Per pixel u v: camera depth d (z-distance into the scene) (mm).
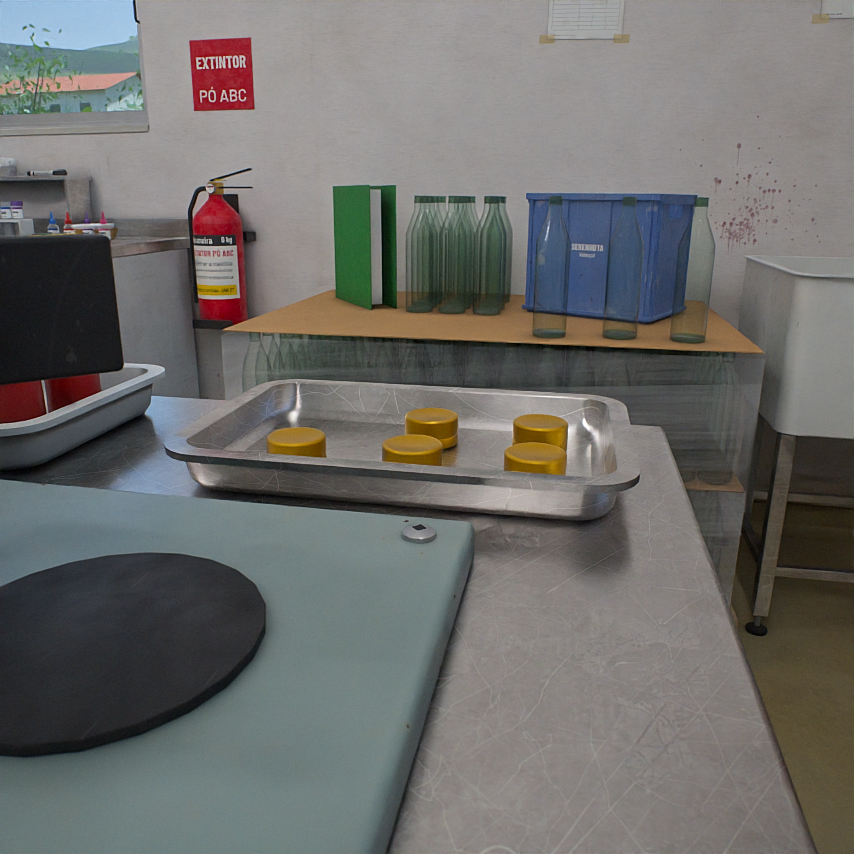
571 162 2172
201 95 2326
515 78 2136
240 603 231
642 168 2138
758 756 198
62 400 464
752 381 1886
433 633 224
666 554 312
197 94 2327
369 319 1787
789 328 1597
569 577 293
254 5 2219
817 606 1917
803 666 1667
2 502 316
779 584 2029
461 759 197
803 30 1959
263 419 471
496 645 248
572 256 1810
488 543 322
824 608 1907
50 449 410
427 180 2268
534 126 2164
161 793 162
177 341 2419
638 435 470
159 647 208
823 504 2312
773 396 1686
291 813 157
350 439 450
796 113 2019
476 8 2103
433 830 174
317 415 494
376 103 2232
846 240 2085
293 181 2351
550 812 180
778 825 175
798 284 1560
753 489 2151
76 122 2521
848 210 2062
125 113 2488
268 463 349
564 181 2191
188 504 316
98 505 314
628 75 2075
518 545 320
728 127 2063
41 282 219
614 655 243
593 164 2162
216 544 280
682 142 2098
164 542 281
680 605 273
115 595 235
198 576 248
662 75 2058
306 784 165
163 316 2326
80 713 181
